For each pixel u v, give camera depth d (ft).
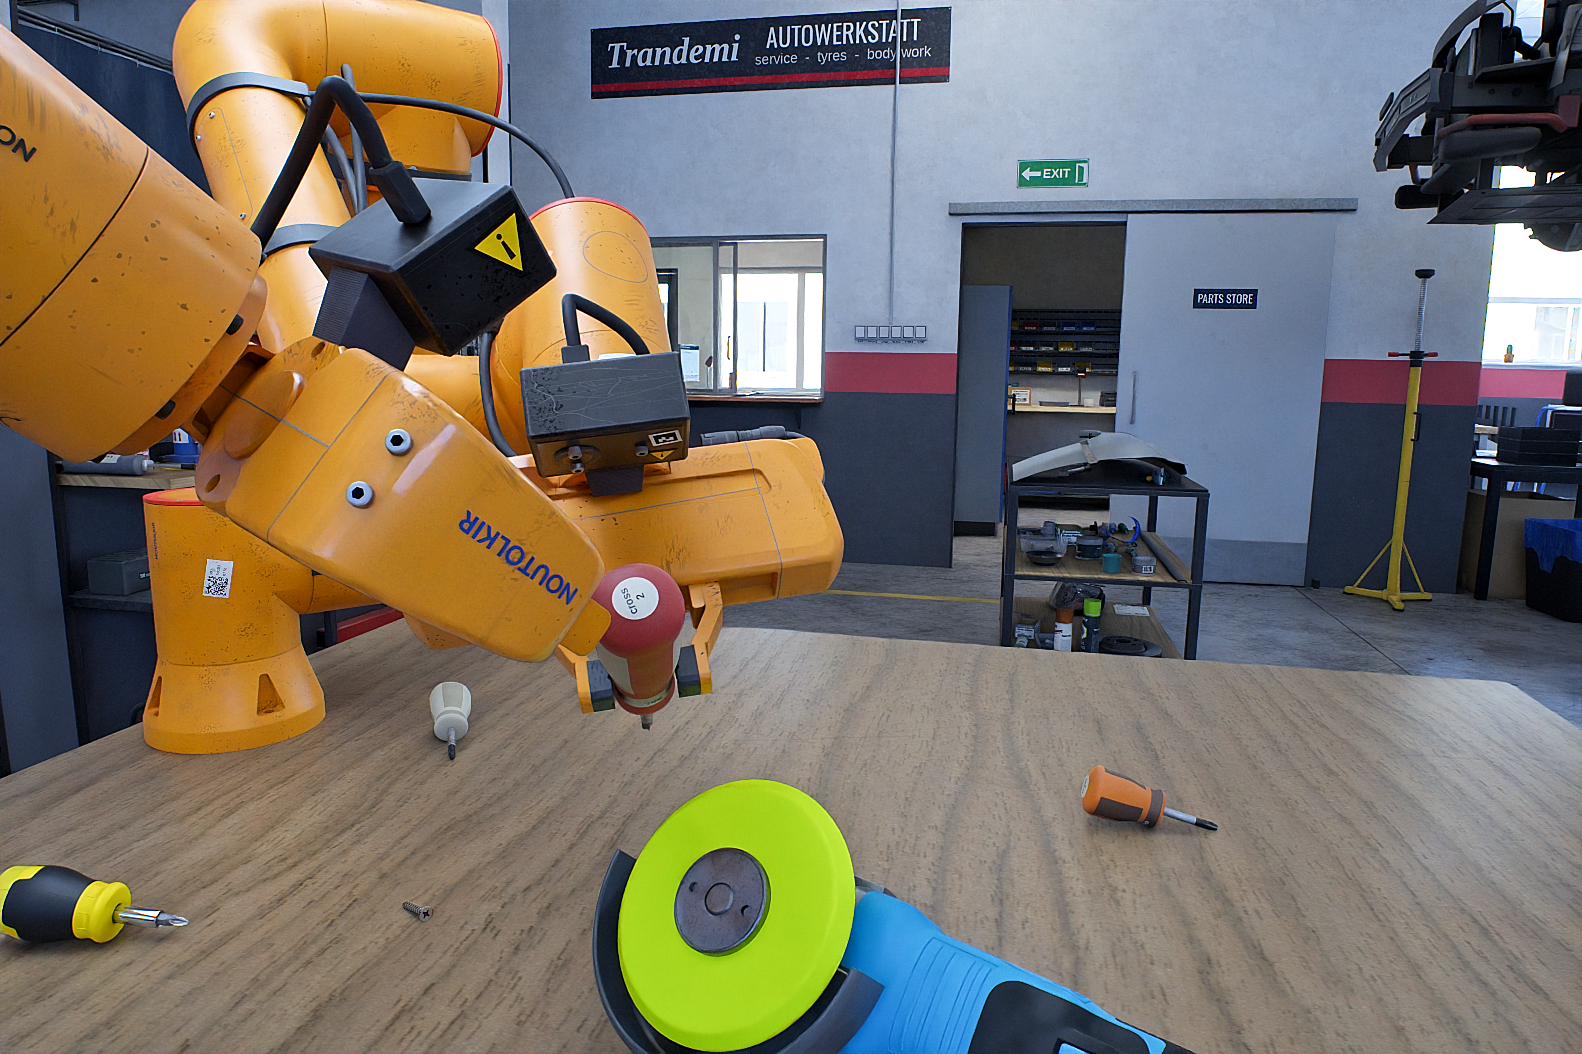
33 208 0.691
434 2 15.440
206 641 2.708
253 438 0.930
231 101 2.083
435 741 2.832
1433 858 2.189
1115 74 17.999
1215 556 18.778
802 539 1.506
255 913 1.920
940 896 2.031
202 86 2.113
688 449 1.589
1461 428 17.682
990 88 18.492
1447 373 17.594
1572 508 17.313
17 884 1.757
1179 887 2.069
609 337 1.611
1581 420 18.878
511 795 2.484
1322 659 13.864
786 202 19.618
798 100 19.263
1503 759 2.762
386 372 0.818
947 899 2.020
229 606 2.716
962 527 24.142
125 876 2.043
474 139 2.733
